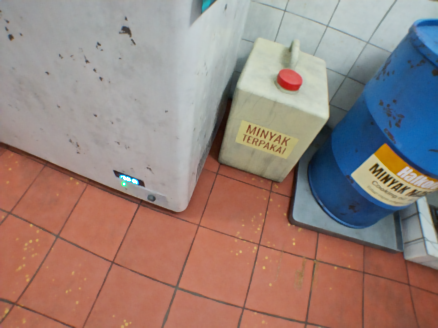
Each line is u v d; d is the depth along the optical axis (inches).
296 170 34.36
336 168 27.74
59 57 12.23
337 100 35.05
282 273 26.74
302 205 31.95
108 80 12.87
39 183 27.91
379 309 25.36
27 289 21.36
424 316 25.64
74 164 25.55
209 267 26.08
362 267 28.18
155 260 25.58
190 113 14.36
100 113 15.79
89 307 21.58
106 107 15.03
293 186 33.29
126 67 11.72
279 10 26.87
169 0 8.22
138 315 22.06
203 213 29.56
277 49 27.17
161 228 27.72
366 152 22.76
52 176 28.78
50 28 10.64
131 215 27.96
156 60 10.89
